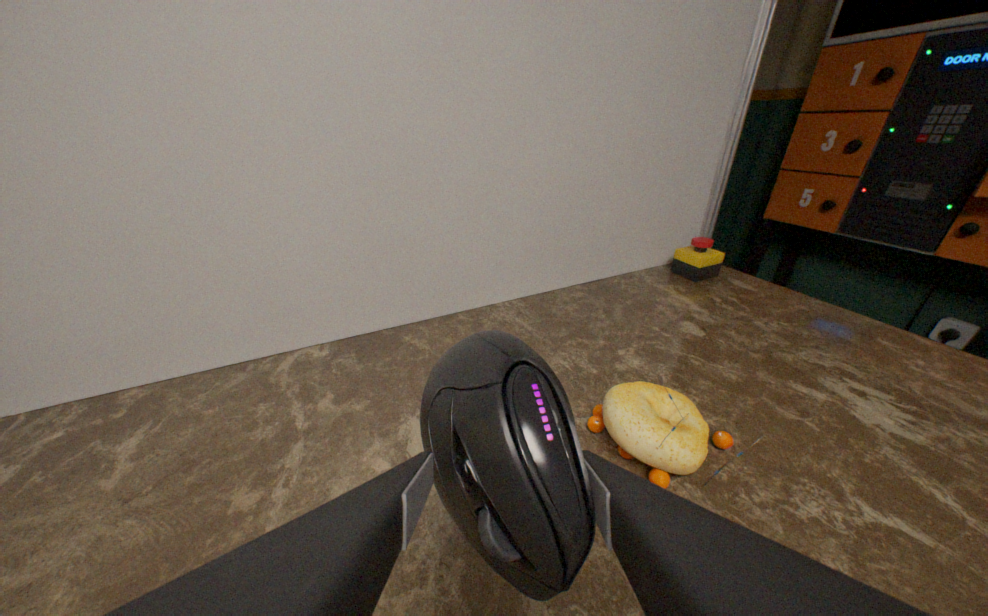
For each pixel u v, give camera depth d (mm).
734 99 686
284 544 74
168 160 401
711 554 68
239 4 370
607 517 100
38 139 356
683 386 456
